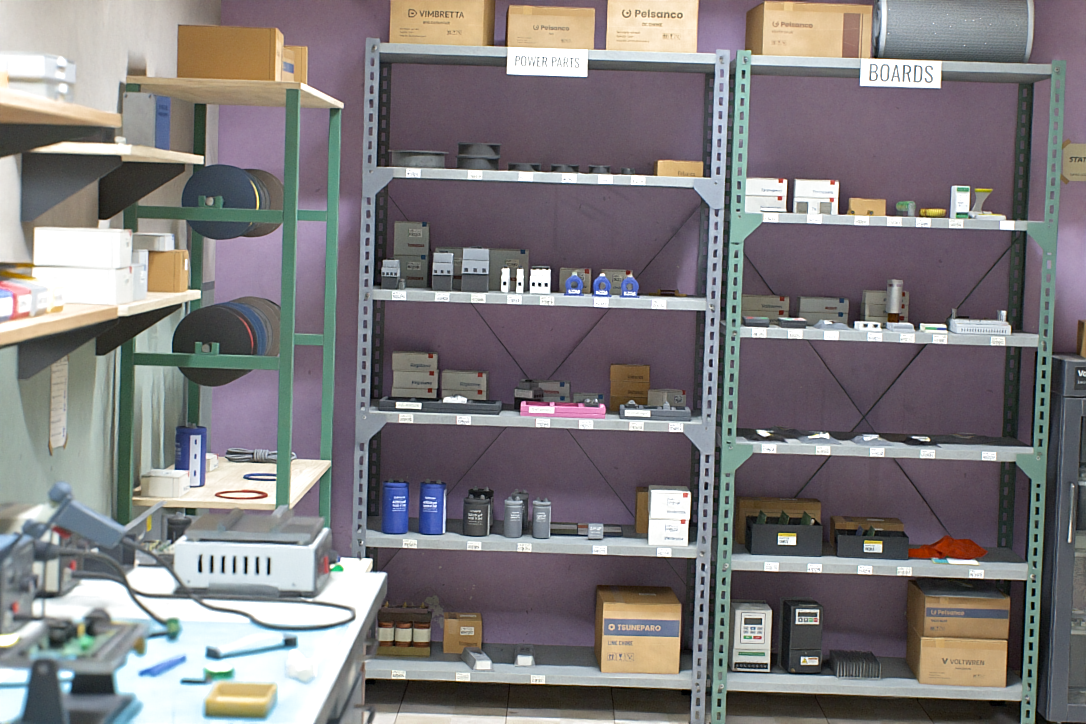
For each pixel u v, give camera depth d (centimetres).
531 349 677.3
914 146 672.7
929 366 676.9
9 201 423.7
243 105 623.4
